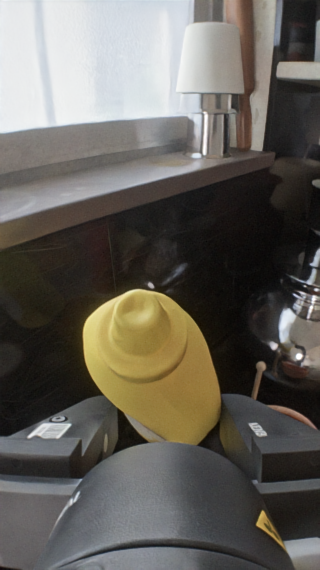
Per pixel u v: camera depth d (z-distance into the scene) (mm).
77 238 275
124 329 114
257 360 452
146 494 57
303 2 401
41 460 90
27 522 79
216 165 377
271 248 625
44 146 316
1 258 230
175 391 142
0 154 287
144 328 114
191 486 61
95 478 71
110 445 152
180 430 147
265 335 436
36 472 90
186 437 151
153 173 335
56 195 264
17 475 90
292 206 631
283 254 451
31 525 79
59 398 329
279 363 423
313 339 406
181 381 142
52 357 302
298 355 409
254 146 485
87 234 282
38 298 267
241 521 54
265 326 440
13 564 78
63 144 331
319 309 413
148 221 335
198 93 369
